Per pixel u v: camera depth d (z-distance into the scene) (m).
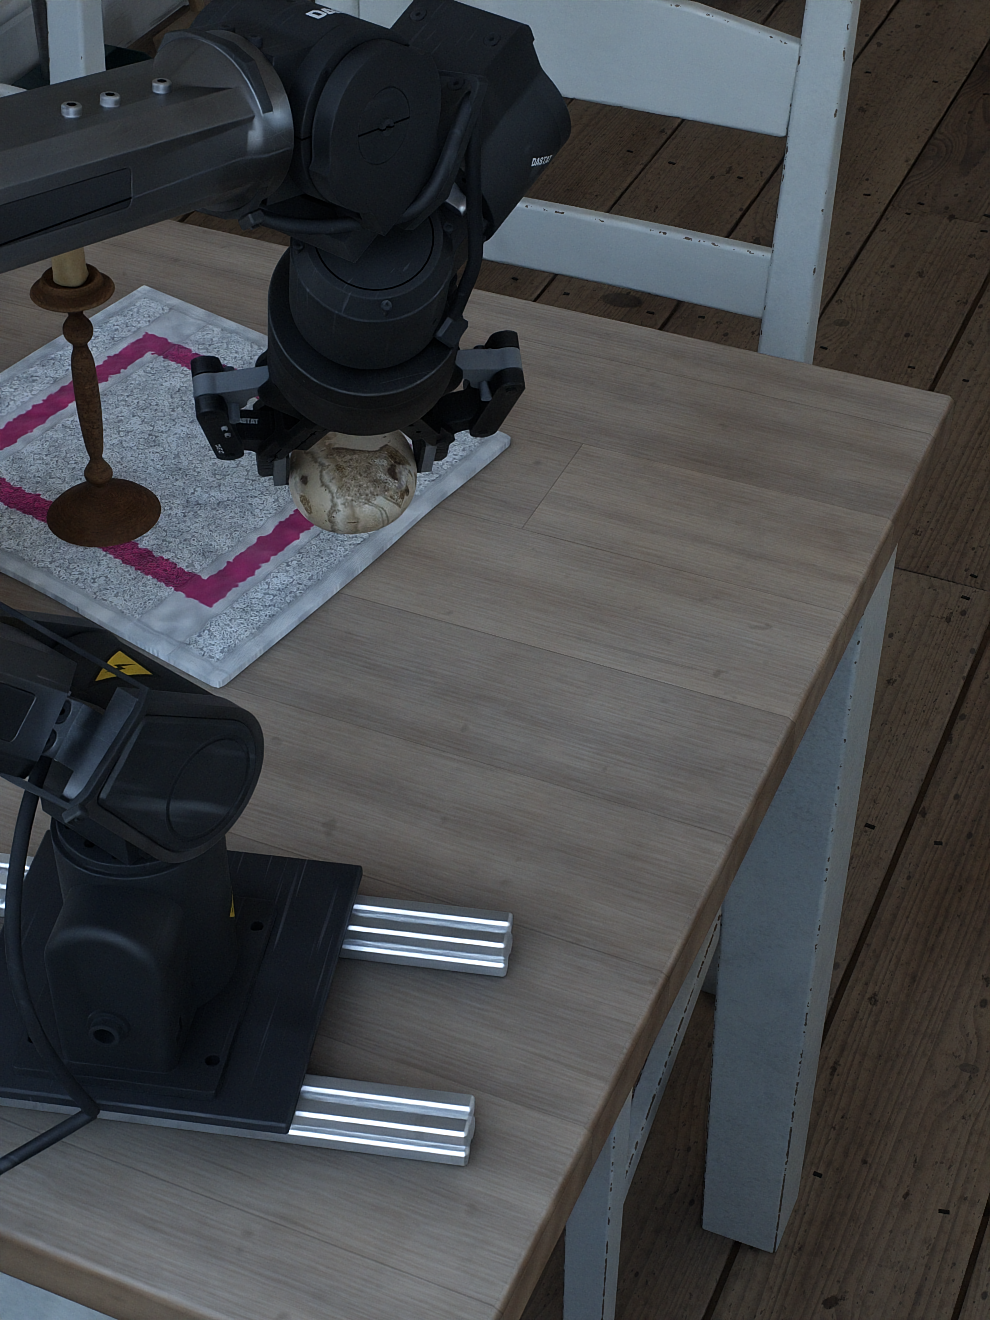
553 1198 0.806
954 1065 1.808
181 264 1.339
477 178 0.746
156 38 3.148
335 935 0.870
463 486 1.157
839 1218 1.690
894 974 1.886
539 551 1.113
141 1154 0.819
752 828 0.980
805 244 1.401
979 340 2.699
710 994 1.867
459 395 0.933
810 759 1.320
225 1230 0.793
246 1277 0.777
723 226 2.924
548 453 1.181
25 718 0.692
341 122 0.678
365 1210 0.800
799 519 1.135
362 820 0.959
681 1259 1.661
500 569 1.101
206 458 1.169
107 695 0.753
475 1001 0.878
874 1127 1.758
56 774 0.761
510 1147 0.822
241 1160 0.817
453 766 0.987
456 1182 0.809
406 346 0.791
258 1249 0.786
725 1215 1.650
